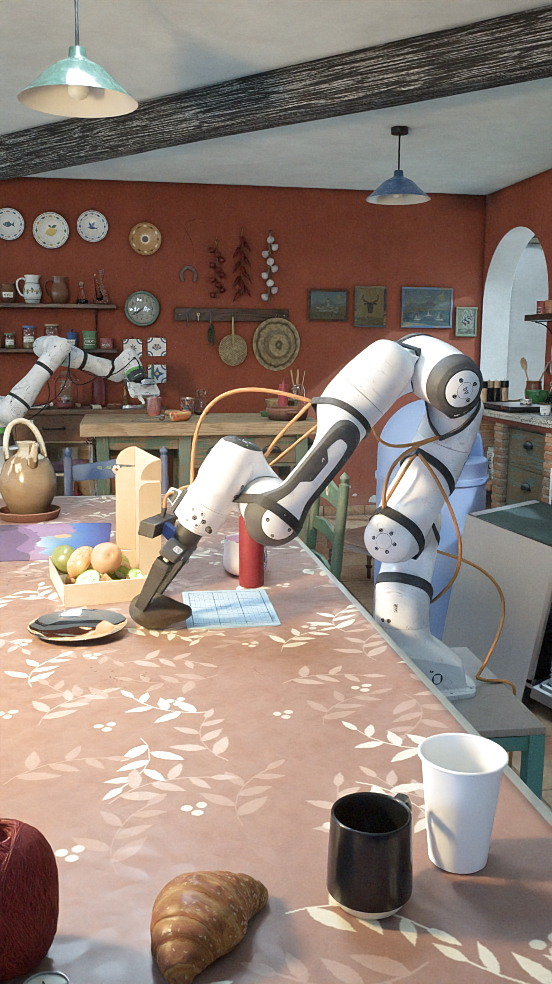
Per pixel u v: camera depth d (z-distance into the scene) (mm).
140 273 5978
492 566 2992
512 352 6551
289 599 1768
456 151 4920
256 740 1134
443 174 5577
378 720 1195
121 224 5903
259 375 6240
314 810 962
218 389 6205
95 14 2914
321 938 752
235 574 1937
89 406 5958
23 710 1221
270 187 6037
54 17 2942
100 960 722
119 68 3486
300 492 1447
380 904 764
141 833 914
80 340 5981
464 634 3114
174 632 1560
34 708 1228
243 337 6175
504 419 4735
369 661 1413
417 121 4275
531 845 887
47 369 4245
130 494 1971
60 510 2708
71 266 5891
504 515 3091
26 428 5598
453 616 3144
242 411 6261
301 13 2897
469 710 1637
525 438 4586
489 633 3031
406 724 1179
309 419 4413
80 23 2997
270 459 4292
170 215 5950
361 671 1373
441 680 1699
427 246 6302
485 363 6506
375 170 5471
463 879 837
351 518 6406
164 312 6050
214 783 1021
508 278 6385
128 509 1975
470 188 6056
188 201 5956
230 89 3634
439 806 836
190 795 993
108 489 4173
